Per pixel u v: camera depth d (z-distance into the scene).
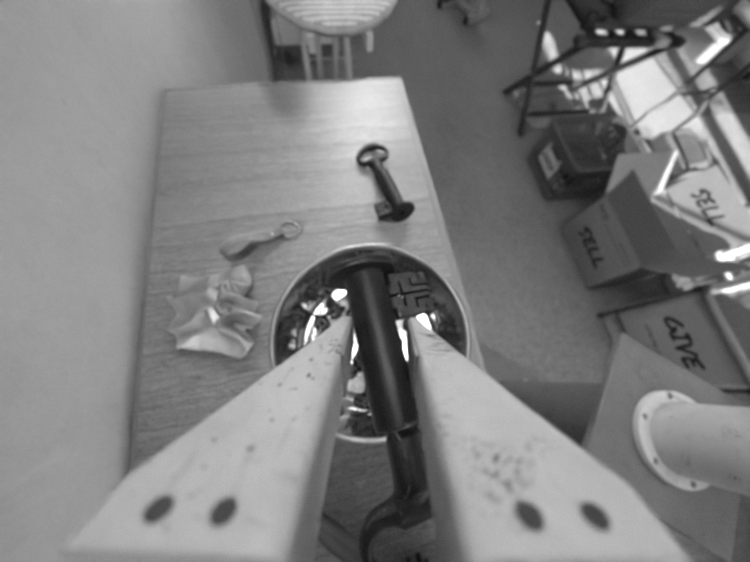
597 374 1.178
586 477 0.053
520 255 1.335
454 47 1.808
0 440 0.184
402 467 0.106
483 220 1.382
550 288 1.291
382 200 0.389
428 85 1.667
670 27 1.148
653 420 0.345
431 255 0.367
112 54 0.343
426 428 0.079
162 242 0.342
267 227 0.361
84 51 0.300
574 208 1.456
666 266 1.030
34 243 0.224
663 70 1.930
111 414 0.272
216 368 0.301
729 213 1.031
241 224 0.359
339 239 0.364
